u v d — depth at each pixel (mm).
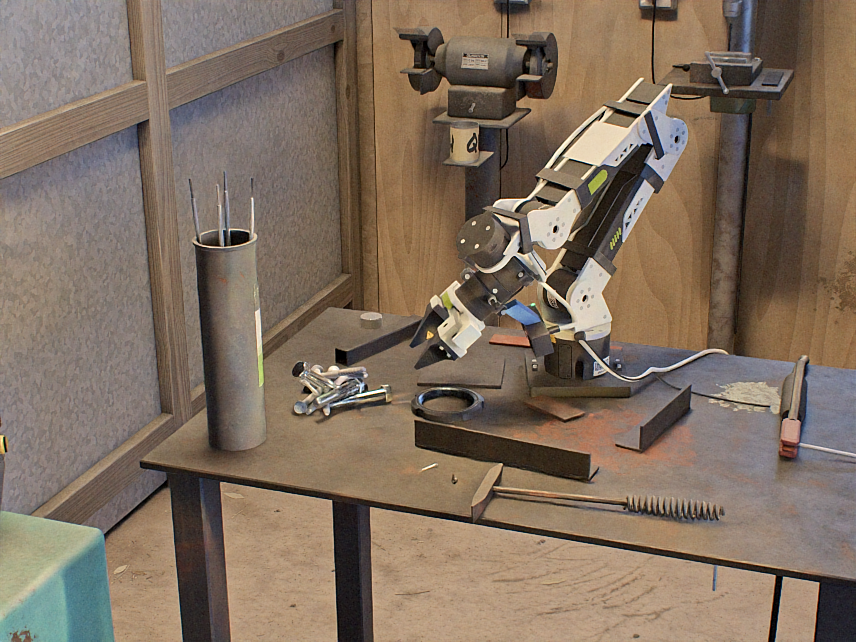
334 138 4344
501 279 1881
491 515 1667
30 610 1959
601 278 1981
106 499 3263
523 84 3796
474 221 1862
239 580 3176
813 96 3910
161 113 3294
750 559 1567
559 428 1889
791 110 3943
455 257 4456
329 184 4348
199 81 3448
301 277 4231
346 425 1905
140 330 3391
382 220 4501
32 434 3021
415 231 4474
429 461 1801
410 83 3914
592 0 4032
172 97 3336
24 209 2905
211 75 3500
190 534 1858
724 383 2023
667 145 1983
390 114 4368
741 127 3777
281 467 1790
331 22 4136
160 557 3275
